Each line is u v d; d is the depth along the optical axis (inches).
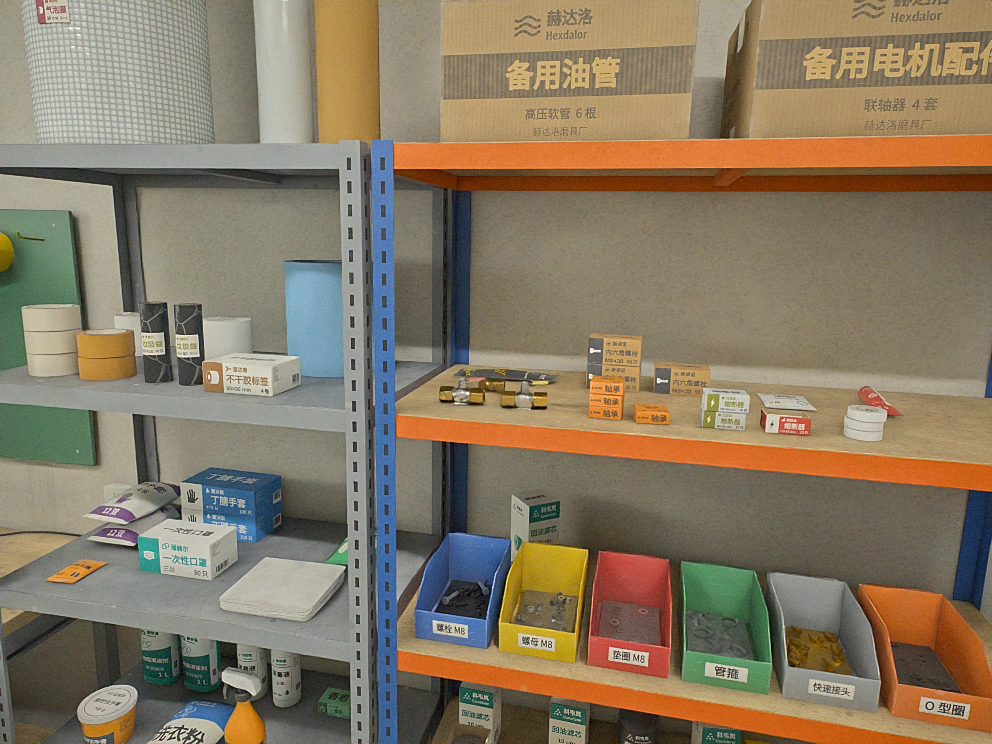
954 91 38.90
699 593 54.62
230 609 54.30
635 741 59.96
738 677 46.06
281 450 71.84
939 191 53.72
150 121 52.91
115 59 51.07
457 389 49.15
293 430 71.08
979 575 57.71
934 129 39.41
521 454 65.86
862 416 42.36
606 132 43.32
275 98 56.25
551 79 43.51
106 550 64.50
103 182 67.51
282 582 56.81
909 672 47.84
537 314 63.00
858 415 42.52
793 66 40.07
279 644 52.14
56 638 83.69
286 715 68.62
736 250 58.11
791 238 56.98
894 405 52.20
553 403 50.45
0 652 58.63
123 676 74.26
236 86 65.58
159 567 60.20
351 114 54.23
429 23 60.44
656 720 60.41
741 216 57.53
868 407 43.56
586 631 52.69
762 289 58.21
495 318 63.97
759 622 49.89
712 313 59.48
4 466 80.62
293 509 72.84
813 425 45.94
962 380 56.07
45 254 72.46
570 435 43.92
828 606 52.50
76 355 57.15
